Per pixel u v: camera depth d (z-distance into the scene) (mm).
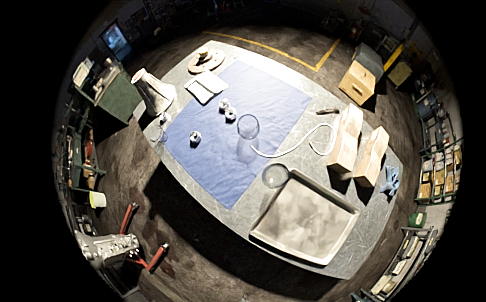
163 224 1134
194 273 928
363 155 518
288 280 922
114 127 1566
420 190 979
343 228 422
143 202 1200
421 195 888
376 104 1661
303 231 433
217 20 2602
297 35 2213
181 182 496
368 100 1675
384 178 480
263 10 2894
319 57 1950
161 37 2502
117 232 937
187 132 564
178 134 562
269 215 459
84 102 1508
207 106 604
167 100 590
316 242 412
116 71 829
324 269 355
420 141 1439
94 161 1096
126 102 1300
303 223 444
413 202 1032
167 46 2279
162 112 569
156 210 1184
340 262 358
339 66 1903
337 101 617
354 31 1940
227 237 1136
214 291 832
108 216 1004
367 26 1809
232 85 641
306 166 517
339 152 445
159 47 2336
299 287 860
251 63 696
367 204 448
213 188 491
